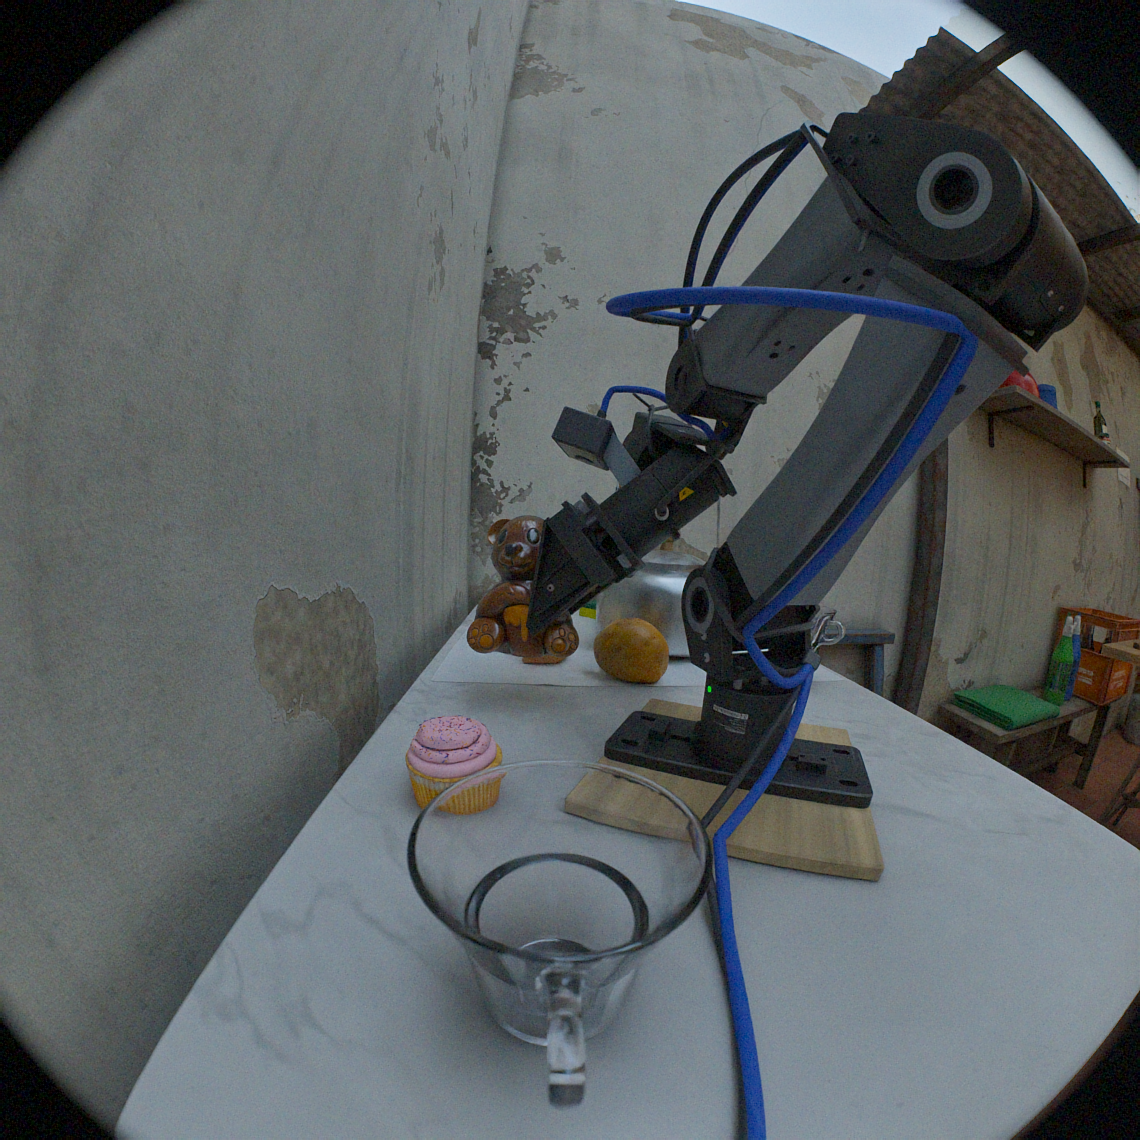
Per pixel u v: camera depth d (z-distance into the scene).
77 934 0.063
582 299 0.915
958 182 0.079
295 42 0.094
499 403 0.944
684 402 0.321
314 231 0.215
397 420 0.454
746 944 0.150
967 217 0.079
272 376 0.214
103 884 0.087
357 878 0.181
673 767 0.280
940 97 0.432
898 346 0.136
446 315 0.609
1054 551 1.106
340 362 0.300
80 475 0.095
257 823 0.206
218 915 0.151
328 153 0.192
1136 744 1.107
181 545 0.158
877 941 0.135
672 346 0.944
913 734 0.340
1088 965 0.056
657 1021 0.116
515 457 0.965
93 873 0.084
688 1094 0.084
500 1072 0.094
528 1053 0.103
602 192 0.866
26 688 0.072
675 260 0.908
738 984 0.124
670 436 0.354
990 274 0.087
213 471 0.176
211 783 0.171
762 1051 0.096
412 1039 0.102
